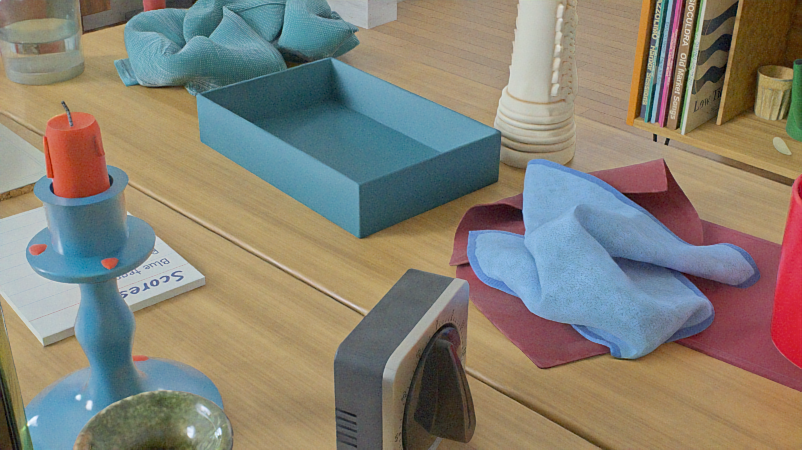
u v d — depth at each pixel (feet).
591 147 2.288
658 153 2.265
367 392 1.214
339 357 1.216
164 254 1.816
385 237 1.914
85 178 1.205
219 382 1.523
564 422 1.460
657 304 1.577
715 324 1.665
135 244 1.272
